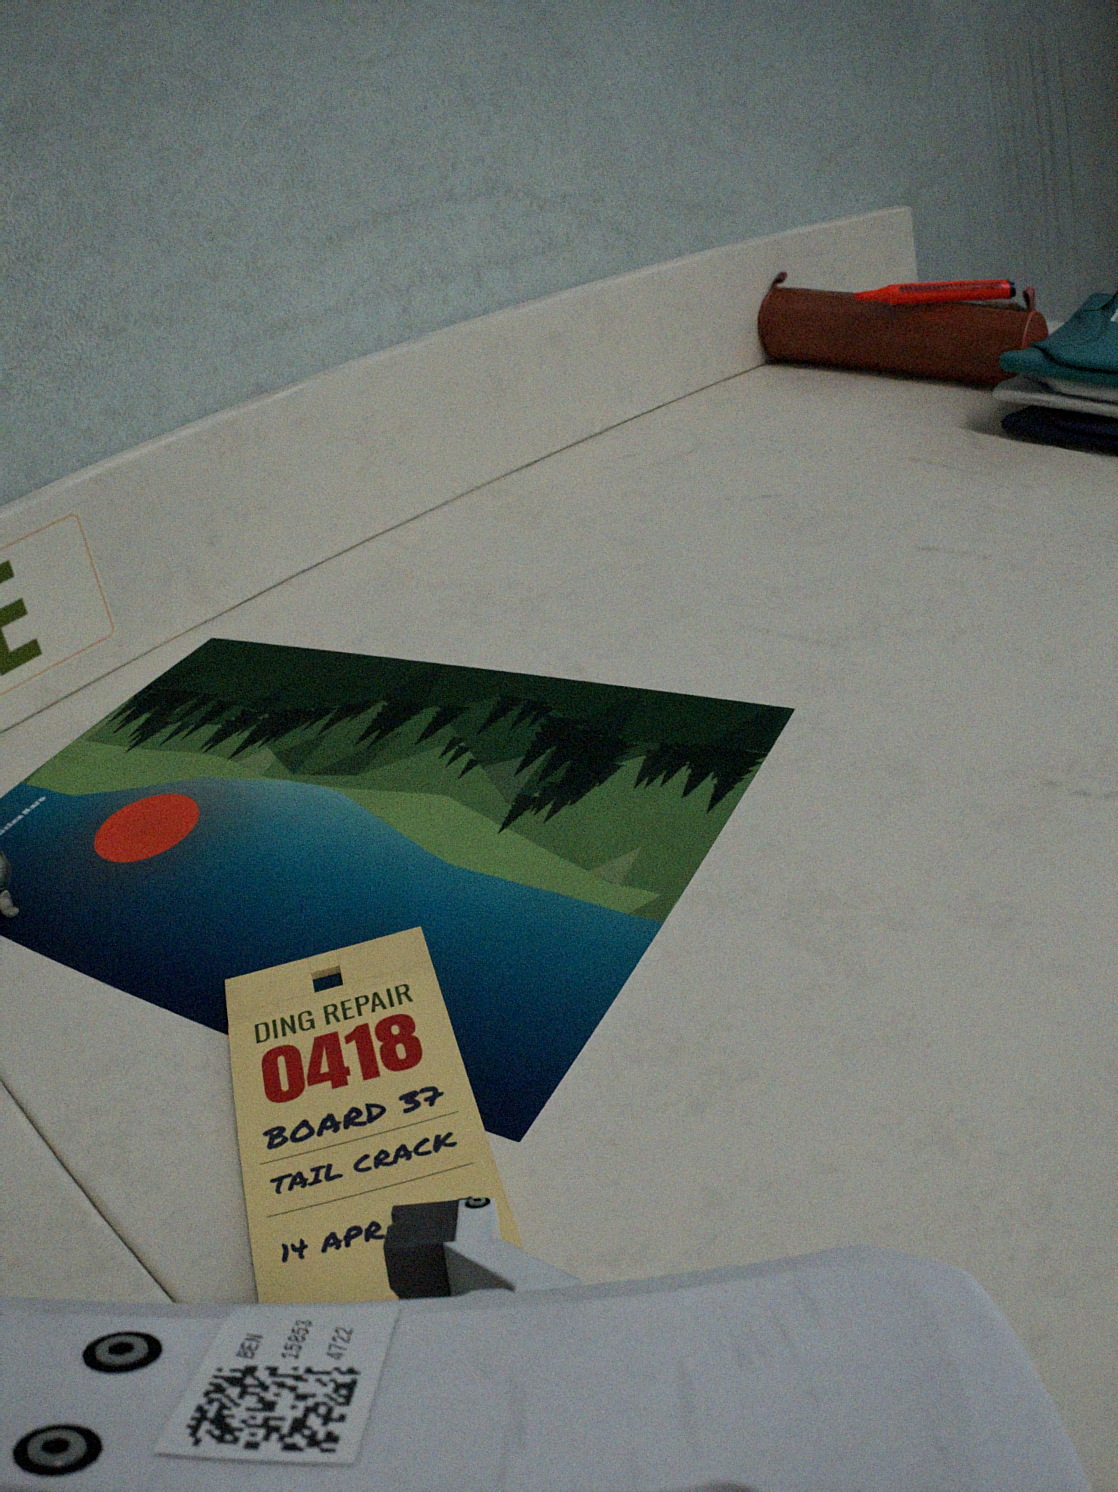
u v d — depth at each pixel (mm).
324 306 590
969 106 1024
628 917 335
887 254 938
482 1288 130
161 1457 77
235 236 538
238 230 538
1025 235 1188
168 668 539
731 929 324
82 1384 88
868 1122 256
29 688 515
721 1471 72
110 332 508
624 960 320
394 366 613
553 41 634
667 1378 87
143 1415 84
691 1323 96
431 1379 90
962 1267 216
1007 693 403
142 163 486
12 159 439
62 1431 79
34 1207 267
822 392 766
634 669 462
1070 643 426
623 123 699
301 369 594
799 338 810
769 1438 75
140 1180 273
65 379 500
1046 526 525
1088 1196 223
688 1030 293
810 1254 107
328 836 395
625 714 433
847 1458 71
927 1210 231
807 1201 241
